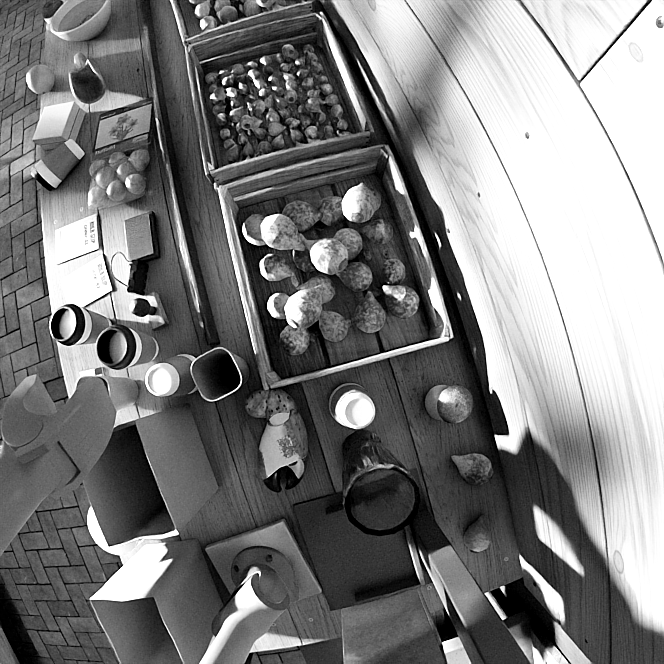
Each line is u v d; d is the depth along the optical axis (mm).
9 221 1523
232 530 526
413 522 482
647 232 161
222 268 561
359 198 449
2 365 1456
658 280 163
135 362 480
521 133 244
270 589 393
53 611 1336
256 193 532
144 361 510
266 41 580
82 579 1347
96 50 626
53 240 585
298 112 555
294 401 516
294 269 545
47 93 623
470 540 470
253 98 553
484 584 494
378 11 380
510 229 314
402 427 526
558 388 304
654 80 117
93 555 1355
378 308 486
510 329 373
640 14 105
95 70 546
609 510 246
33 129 1569
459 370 529
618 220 181
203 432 541
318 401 536
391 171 491
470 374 527
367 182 551
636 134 144
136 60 614
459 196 393
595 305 227
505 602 632
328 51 551
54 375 1434
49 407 357
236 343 550
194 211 572
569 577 324
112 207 583
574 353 268
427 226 550
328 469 527
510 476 465
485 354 462
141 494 484
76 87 583
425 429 524
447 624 1069
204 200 573
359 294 537
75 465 312
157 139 590
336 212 503
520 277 324
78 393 324
